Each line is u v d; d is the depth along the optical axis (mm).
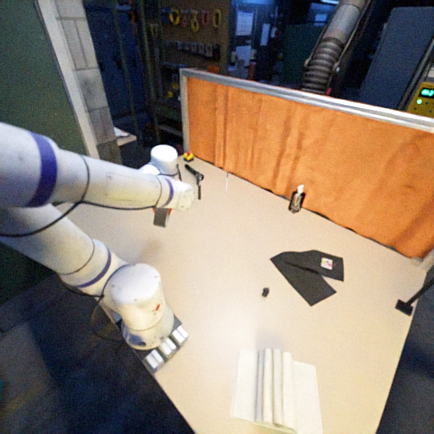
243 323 992
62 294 2004
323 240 1374
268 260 1252
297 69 4952
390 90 1790
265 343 933
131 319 754
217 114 1758
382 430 1397
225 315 1017
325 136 1301
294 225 1468
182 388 815
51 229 561
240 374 847
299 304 1063
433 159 1038
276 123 1479
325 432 736
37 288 1802
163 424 1396
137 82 5352
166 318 882
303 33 4581
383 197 1237
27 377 1560
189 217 1505
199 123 1938
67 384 1535
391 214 1263
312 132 1349
